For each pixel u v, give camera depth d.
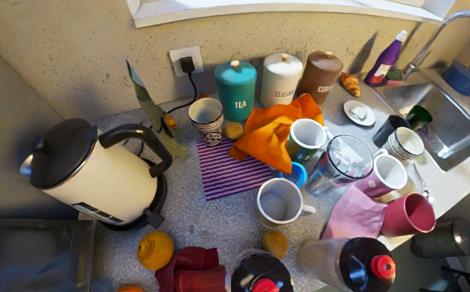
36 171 0.168
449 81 0.680
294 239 0.330
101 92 0.451
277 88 0.454
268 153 0.377
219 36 0.428
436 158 0.435
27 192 0.296
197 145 0.454
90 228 0.275
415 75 0.699
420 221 0.284
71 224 0.256
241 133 0.441
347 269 0.159
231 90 0.399
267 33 0.454
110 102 0.489
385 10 0.435
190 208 0.363
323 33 0.492
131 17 0.327
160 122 0.306
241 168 0.418
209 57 0.472
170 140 0.364
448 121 0.638
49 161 0.175
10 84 0.284
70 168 0.177
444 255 0.807
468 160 0.432
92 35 0.326
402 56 0.660
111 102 0.490
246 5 0.362
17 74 0.303
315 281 0.285
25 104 0.324
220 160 0.430
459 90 0.650
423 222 0.275
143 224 0.326
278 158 0.374
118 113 0.520
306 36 0.489
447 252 0.779
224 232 0.337
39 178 0.165
